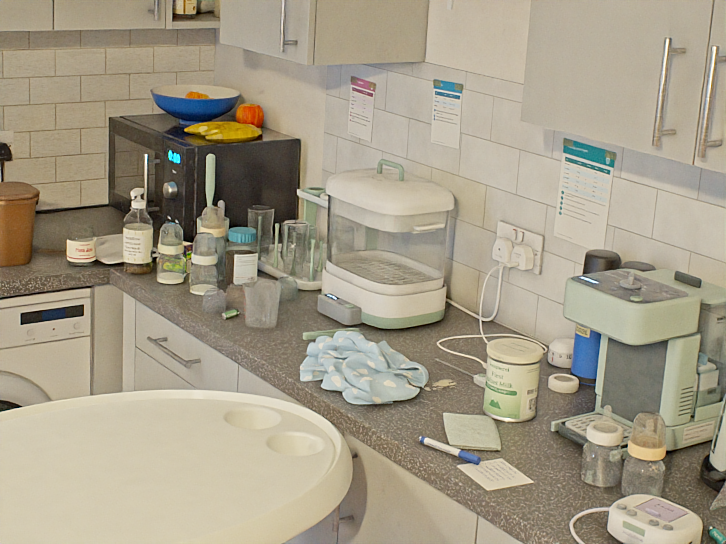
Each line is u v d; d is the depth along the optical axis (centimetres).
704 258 252.5
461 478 223.3
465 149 307.0
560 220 283.5
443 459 230.3
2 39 362.2
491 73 298.2
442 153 314.1
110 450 227.4
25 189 325.5
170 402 249.3
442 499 232.6
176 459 225.4
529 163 289.7
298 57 301.2
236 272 316.1
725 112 204.3
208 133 353.0
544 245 288.6
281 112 372.8
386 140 331.8
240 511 208.2
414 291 294.4
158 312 308.7
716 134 206.2
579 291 234.2
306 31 297.3
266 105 379.0
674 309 228.6
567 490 221.0
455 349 285.2
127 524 202.1
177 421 240.9
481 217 305.0
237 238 314.9
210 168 331.1
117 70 383.5
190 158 343.3
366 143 339.0
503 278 301.0
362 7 303.2
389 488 245.7
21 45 365.6
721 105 204.8
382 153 333.8
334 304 298.2
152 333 321.4
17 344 325.1
